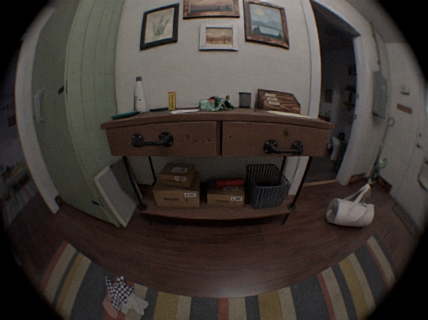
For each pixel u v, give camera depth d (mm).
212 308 338
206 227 879
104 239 624
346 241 496
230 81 760
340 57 1381
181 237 787
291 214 922
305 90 745
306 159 972
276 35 578
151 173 1073
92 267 372
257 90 778
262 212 753
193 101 821
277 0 415
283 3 420
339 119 1987
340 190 1061
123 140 501
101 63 520
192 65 716
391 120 579
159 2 450
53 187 654
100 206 629
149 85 765
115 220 750
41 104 292
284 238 725
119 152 527
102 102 641
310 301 239
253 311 298
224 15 528
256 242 736
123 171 912
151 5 455
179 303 352
